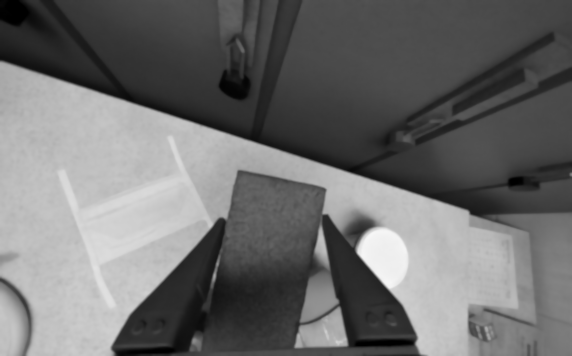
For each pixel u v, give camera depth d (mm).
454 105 304
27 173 280
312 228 143
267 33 271
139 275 287
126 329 86
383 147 494
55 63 445
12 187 273
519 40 218
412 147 400
